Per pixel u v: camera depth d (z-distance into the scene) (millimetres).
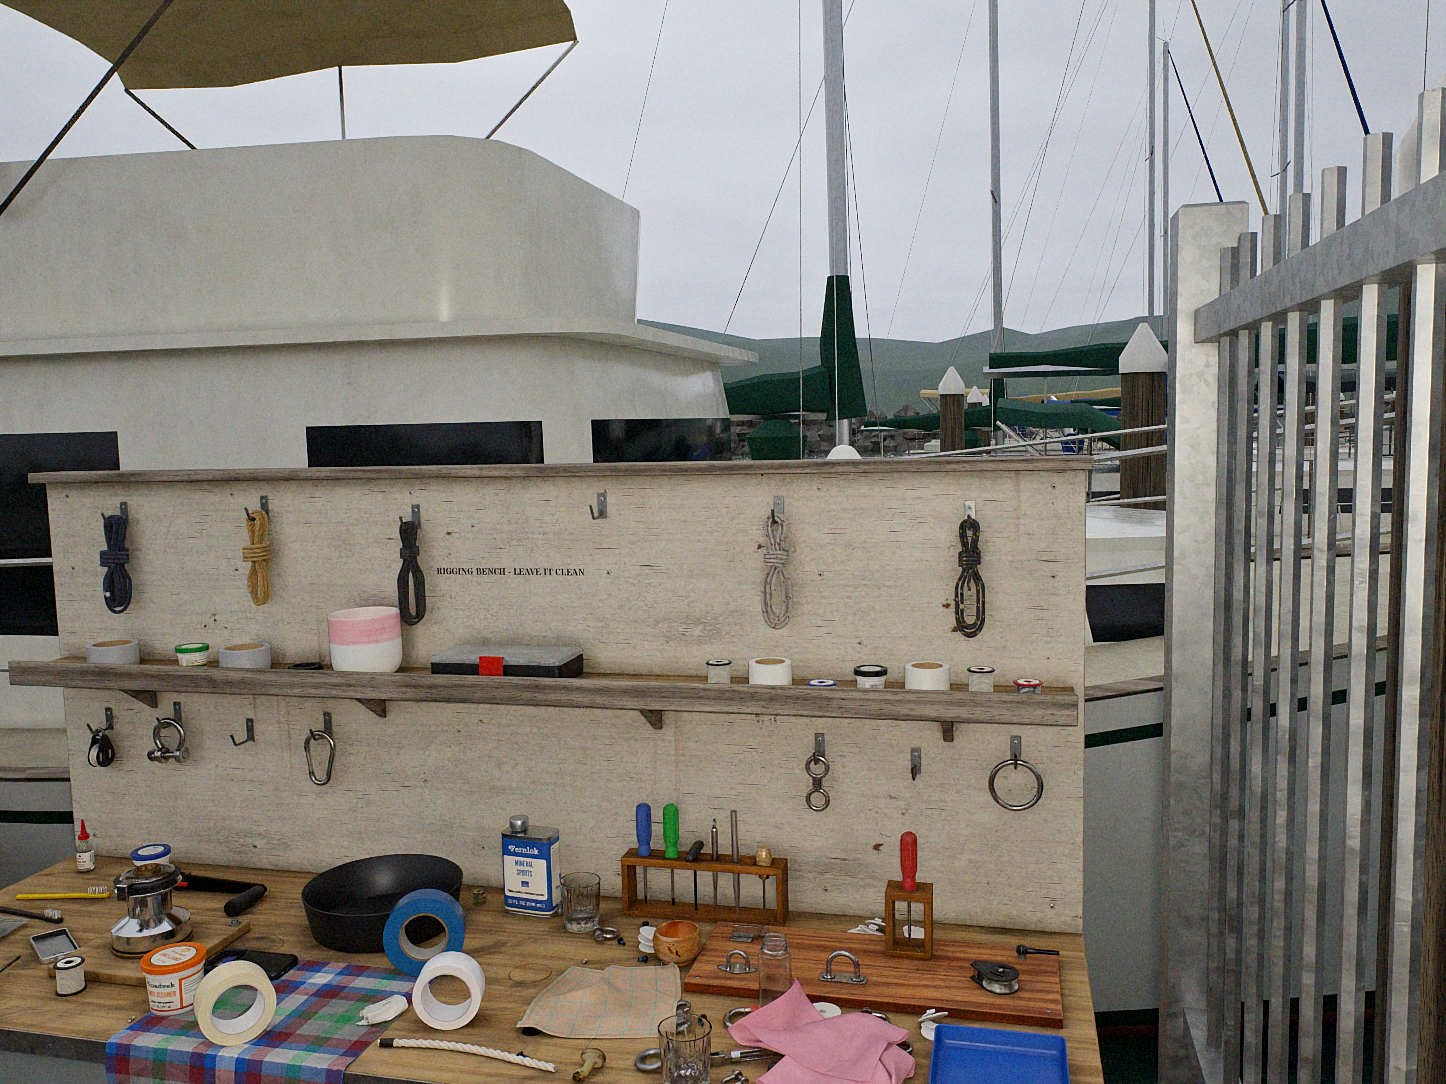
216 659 2509
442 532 2348
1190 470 1453
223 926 2198
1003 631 2098
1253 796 1156
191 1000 1916
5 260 4507
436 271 4273
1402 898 723
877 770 2181
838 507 2148
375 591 2399
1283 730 1039
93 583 2566
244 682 2311
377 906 2312
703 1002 1906
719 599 2221
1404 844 719
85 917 2303
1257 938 1166
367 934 2099
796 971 1967
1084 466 1999
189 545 2496
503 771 2370
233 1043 1802
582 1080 1683
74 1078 1914
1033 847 2125
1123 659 3848
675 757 2276
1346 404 5233
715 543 2212
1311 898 944
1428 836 1586
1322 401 905
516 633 2331
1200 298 1430
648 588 2254
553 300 4786
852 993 1887
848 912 2223
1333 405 902
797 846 2234
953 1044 1753
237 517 2460
